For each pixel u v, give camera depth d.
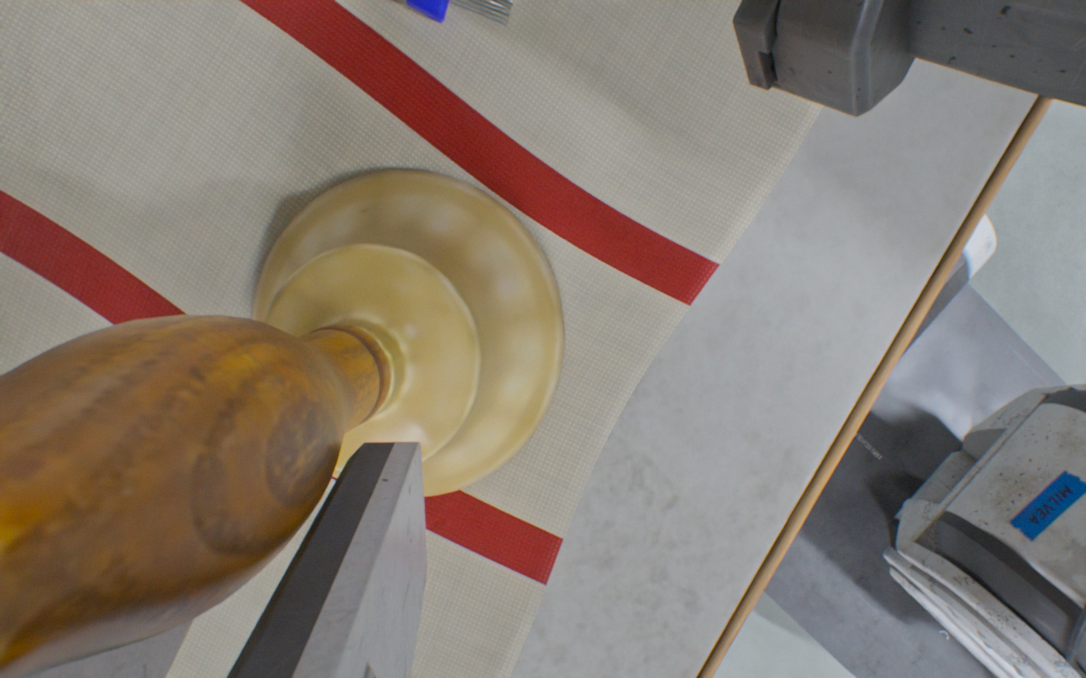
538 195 0.197
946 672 0.995
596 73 0.194
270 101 0.192
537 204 0.197
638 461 0.205
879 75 0.138
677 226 0.198
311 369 0.078
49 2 0.188
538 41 0.193
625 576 0.208
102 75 0.190
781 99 0.196
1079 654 0.479
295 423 0.068
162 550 0.051
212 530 0.055
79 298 0.194
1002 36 0.129
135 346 0.058
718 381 0.204
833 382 0.205
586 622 0.209
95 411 0.051
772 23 0.130
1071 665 0.477
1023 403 0.640
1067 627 0.474
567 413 0.202
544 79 0.194
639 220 0.198
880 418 0.960
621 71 0.195
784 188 0.200
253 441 0.061
